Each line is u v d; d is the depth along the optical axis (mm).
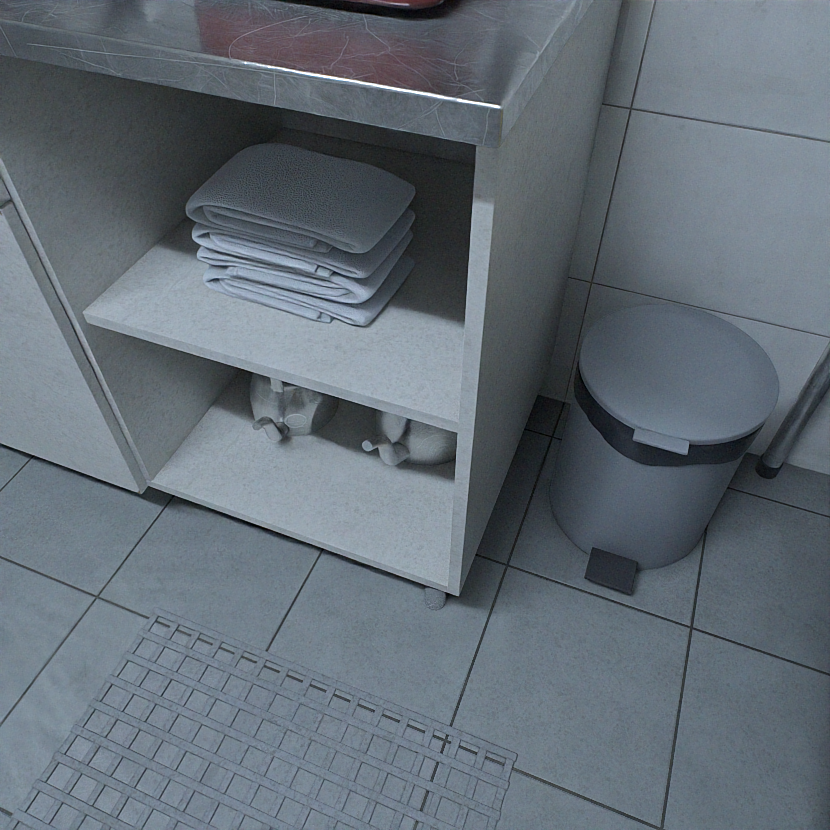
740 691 1051
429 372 818
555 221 886
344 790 960
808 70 879
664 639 1104
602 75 920
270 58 501
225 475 1146
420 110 474
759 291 1110
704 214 1056
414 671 1072
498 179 537
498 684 1059
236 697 1047
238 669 1070
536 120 608
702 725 1019
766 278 1090
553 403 1435
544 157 693
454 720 1025
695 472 989
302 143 1173
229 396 1261
